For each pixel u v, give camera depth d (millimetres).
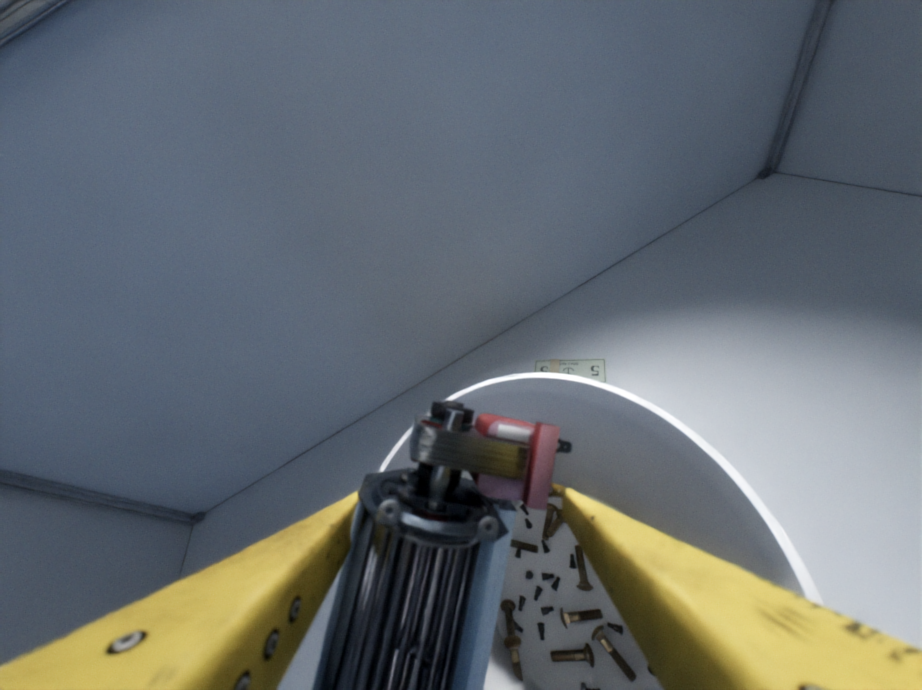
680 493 269
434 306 695
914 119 563
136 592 654
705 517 243
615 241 773
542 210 644
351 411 805
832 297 554
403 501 106
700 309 643
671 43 532
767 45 597
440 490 105
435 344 767
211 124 392
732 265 679
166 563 730
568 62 494
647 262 782
